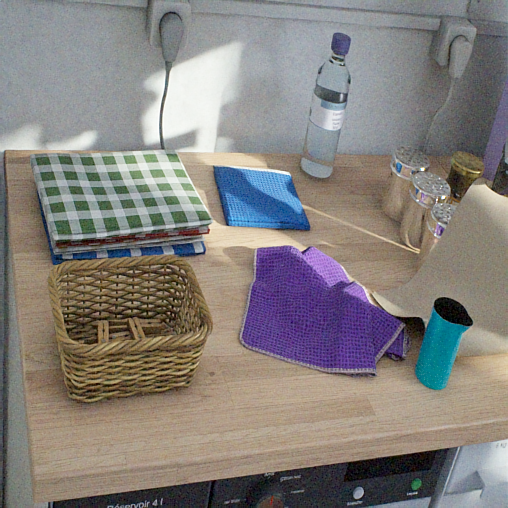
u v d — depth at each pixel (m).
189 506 1.065
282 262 1.221
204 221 1.215
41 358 1.016
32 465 0.898
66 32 1.324
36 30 1.307
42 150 1.370
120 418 0.970
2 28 1.288
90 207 1.172
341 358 1.106
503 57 1.627
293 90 1.510
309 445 1.001
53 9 1.300
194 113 1.468
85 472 0.904
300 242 1.321
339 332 1.126
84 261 1.028
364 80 1.549
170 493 1.042
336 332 1.130
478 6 1.545
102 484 0.919
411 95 1.600
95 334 1.067
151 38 1.328
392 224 1.419
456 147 1.698
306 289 1.180
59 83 1.361
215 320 1.136
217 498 1.075
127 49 1.371
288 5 1.410
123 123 1.432
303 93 1.520
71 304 1.039
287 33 1.451
